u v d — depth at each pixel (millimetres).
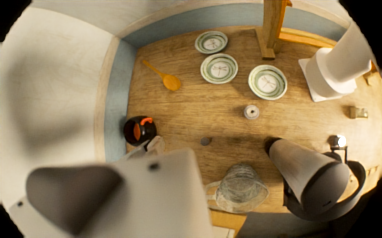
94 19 201
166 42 373
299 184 60
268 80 238
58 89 206
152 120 375
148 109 400
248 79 247
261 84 246
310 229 479
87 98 299
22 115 110
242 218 495
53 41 136
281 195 219
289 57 210
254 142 263
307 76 185
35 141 149
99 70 318
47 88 173
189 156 57
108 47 318
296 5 85
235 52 276
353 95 103
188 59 336
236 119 283
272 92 235
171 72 361
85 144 302
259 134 258
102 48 301
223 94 296
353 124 110
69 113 250
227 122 292
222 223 543
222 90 296
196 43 301
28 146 126
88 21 199
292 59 207
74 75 243
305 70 189
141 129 332
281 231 724
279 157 127
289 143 133
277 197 223
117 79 393
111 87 376
